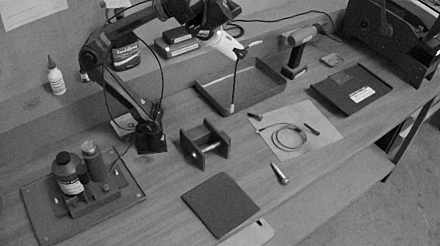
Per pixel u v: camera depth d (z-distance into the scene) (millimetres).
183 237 957
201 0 804
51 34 1075
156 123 1049
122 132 1205
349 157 1194
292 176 1117
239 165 1138
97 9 1121
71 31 1115
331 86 1385
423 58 1390
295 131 1248
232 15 868
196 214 1000
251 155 1168
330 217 1815
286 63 1457
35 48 1069
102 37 851
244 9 1521
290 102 1356
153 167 1116
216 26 822
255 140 1214
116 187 997
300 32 1316
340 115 1322
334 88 1378
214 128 1140
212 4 783
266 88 1400
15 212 965
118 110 1245
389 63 1597
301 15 1564
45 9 1004
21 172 1068
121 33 848
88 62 892
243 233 1703
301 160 1163
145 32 1302
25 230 929
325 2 1686
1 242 891
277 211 1828
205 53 1319
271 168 1135
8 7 918
